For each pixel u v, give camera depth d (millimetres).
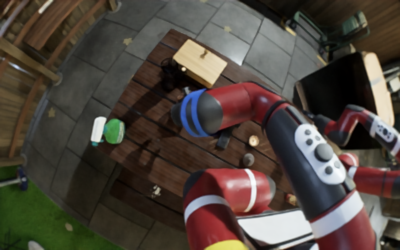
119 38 1540
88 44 1492
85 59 1476
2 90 728
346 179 132
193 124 297
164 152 753
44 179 1302
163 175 743
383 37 826
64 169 1354
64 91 1420
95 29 1515
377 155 2065
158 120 762
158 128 759
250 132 812
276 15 1854
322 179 152
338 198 124
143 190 1019
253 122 818
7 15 877
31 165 1287
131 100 755
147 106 762
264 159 809
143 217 1416
